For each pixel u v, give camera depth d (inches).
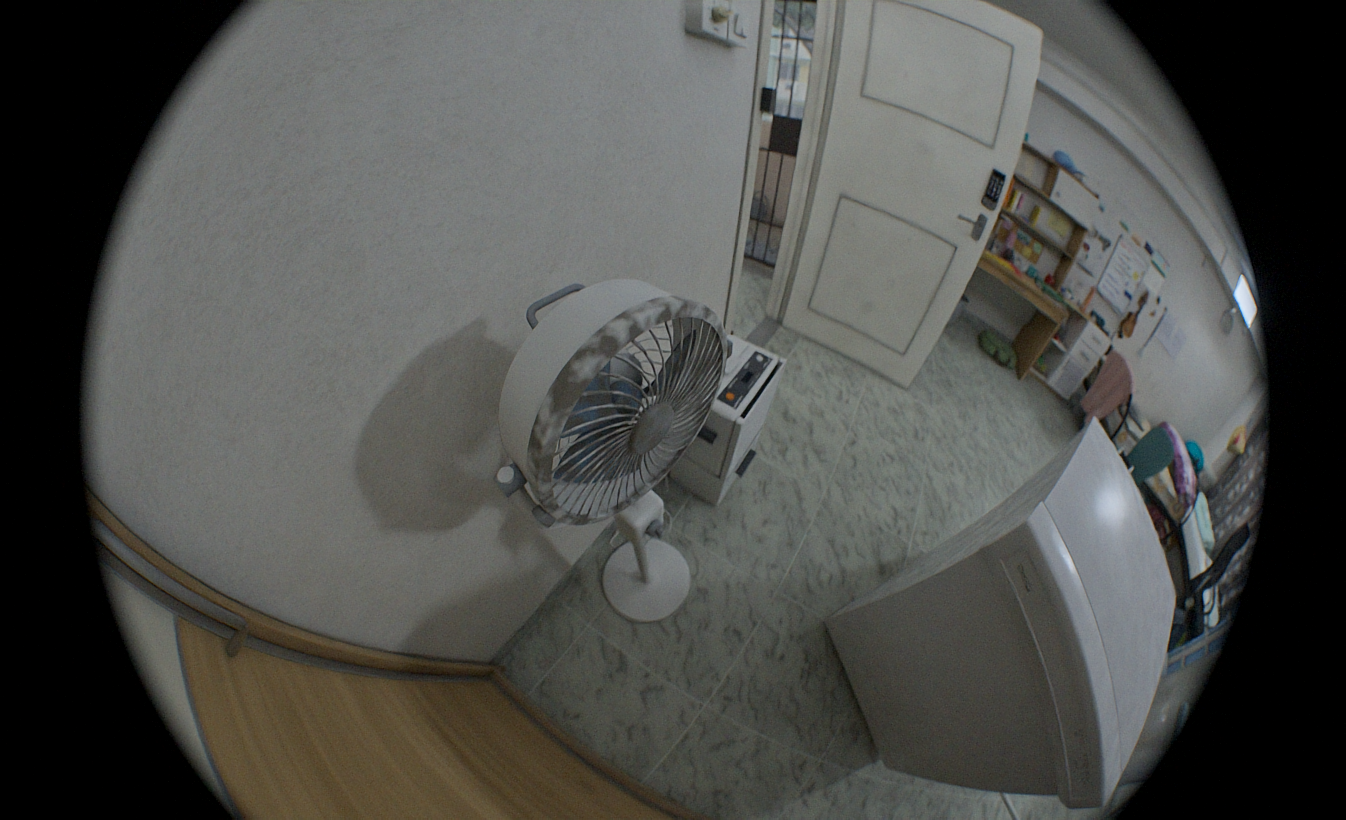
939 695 16.37
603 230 18.91
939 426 59.37
